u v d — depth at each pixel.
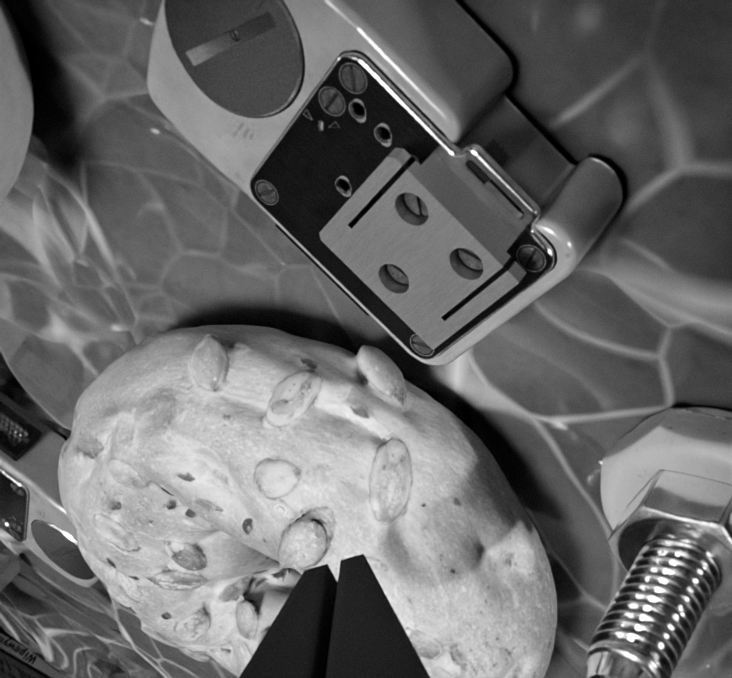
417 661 0.058
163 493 0.179
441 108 0.115
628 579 0.138
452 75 0.117
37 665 1.474
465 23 0.120
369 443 0.156
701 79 0.114
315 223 0.135
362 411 0.157
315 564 0.158
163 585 0.199
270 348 0.163
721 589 0.140
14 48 0.159
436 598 0.157
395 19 0.116
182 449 0.164
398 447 0.155
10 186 0.169
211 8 0.122
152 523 0.186
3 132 0.159
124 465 0.176
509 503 0.161
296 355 0.161
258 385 0.159
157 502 0.181
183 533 0.189
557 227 0.118
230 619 0.213
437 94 0.115
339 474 0.156
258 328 0.168
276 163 0.132
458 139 0.117
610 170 0.124
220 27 0.123
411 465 0.156
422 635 0.159
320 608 0.066
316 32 0.117
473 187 0.118
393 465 0.154
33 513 0.248
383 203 0.121
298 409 0.156
